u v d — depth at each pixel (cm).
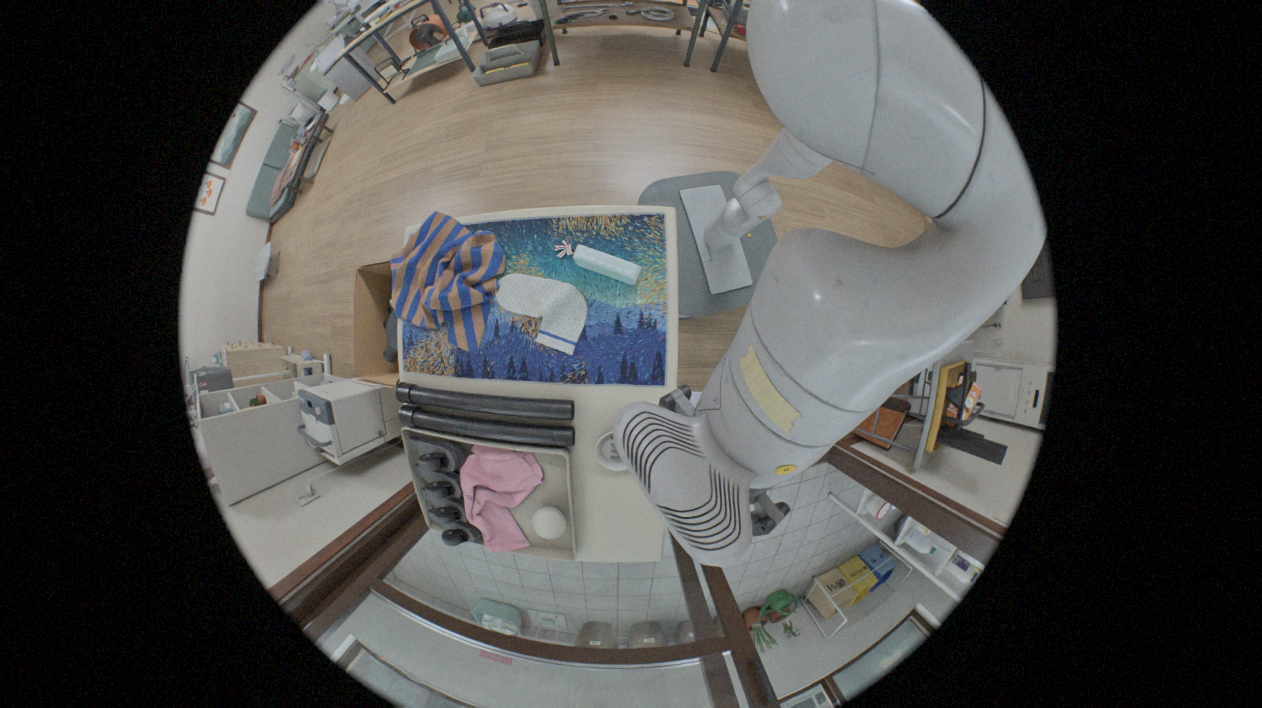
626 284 49.1
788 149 30.5
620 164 111.1
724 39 82.9
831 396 6.1
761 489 11.4
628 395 49.1
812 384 6.4
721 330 111.1
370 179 111.1
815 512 111.2
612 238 49.1
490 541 46.3
